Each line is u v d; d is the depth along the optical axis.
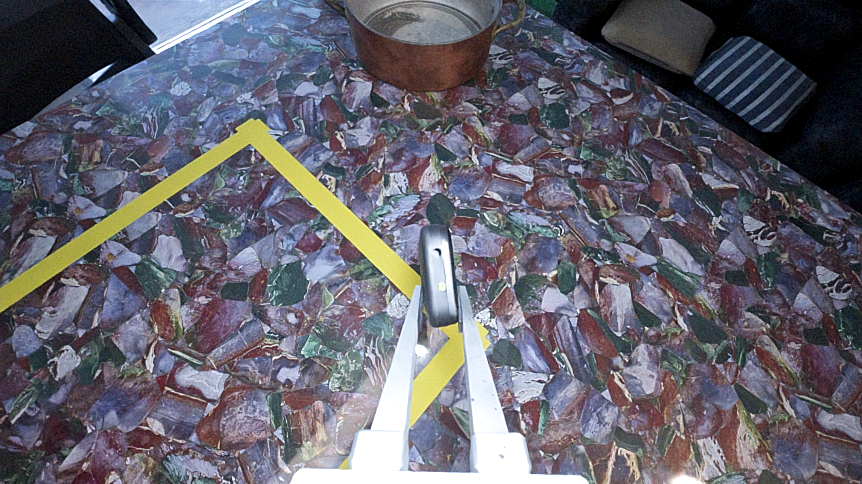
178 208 0.456
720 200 0.516
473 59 0.538
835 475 0.373
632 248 0.474
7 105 0.809
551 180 0.512
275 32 0.606
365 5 0.610
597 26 1.380
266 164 0.493
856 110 0.977
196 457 0.346
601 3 1.163
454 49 0.495
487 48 0.557
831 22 1.143
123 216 0.447
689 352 0.420
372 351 0.398
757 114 1.085
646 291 0.449
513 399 0.386
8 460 0.334
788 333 0.437
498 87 0.583
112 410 0.357
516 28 0.650
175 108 0.524
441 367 0.396
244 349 0.390
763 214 0.511
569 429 0.377
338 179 0.490
